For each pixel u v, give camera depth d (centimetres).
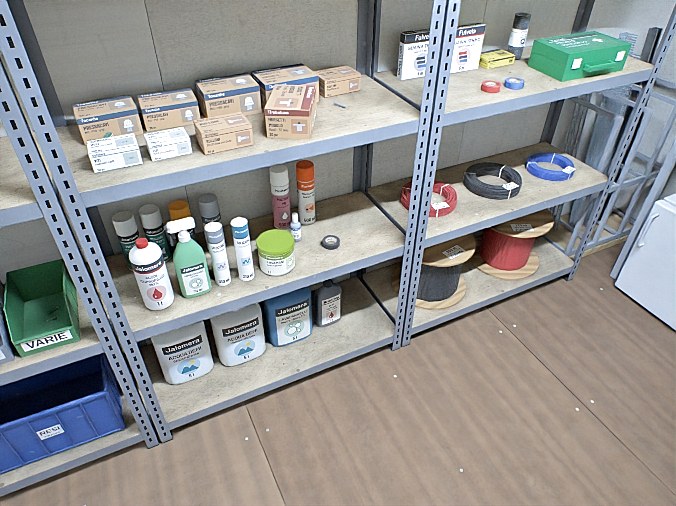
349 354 199.0
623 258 240.2
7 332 136.4
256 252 171.9
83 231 118.9
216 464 172.6
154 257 139.1
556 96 166.0
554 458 175.2
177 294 155.6
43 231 155.8
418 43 163.8
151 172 120.5
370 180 203.6
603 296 238.6
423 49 166.0
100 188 115.2
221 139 126.8
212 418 186.4
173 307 151.3
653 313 226.5
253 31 149.3
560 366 206.2
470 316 227.8
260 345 192.9
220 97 139.7
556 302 235.2
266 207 188.8
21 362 134.8
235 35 147.6
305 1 151.0
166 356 174.8
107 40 133.6
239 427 183.6
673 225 206.6
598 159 251.8
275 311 186.9
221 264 153.4
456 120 152.1
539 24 196.8
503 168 209.5
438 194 201.4
